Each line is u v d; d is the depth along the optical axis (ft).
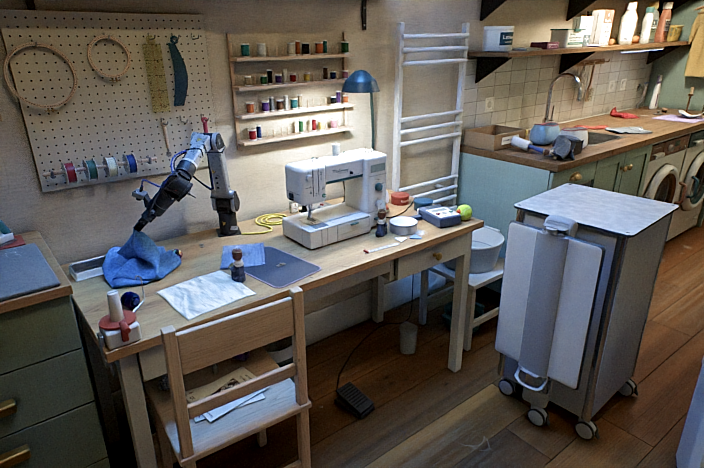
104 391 6.258
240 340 4.377
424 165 9.114
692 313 9.428
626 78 12.803
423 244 6.276
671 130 10.491
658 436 6.606
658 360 8.100
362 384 7.566
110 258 5.439
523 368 6.497
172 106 5.984
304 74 6.852
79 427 4.770
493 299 9.936
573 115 11.754
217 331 4.217
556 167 7.986
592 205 6.353
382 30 7.655
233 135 6.632
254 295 5.016
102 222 5.929
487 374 7.772
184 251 6.046
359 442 6.506
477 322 8.304
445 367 7.936
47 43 5.067
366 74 6.252
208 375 5.452
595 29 10.340
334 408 7.091
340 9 7.095
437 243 6.447
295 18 6.707
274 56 6.502
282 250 6.050
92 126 5.521
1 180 5.207
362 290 9.047
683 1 12.318
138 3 5.513
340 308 8.752
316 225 6.190
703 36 12.026
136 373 4.458
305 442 5.193
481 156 9.079
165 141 5.973
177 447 4.519
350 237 6.364
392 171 8.432
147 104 5.805
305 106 7.191
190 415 4.322
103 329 4.184
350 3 7.169
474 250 7.935
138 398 4.542
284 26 6.642
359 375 7.763
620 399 7.259
